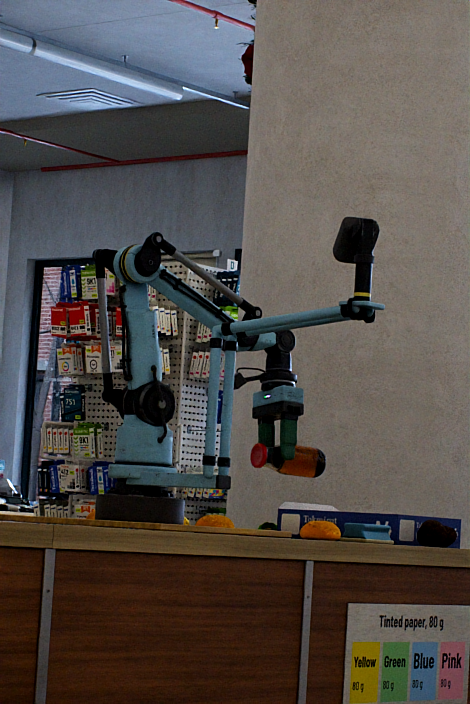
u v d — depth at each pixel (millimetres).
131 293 3727
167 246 3695
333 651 3757
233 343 3614
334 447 5860
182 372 7551
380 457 5831
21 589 3136
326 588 3741
